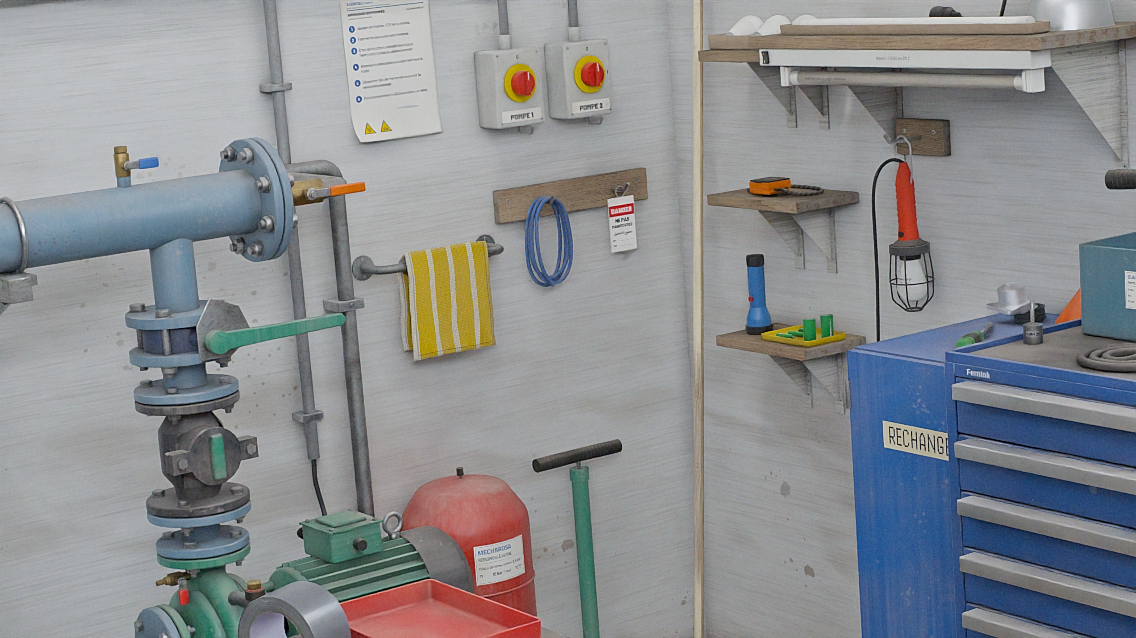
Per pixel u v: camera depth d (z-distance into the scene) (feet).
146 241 12.369
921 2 14.002
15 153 13.316
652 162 16.166
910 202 14.051
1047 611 11.254
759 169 15.545
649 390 16.367
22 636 13.659
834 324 15.174
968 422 11.490
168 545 12.797
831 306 15.168
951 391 11.553
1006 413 11.258
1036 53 12.071
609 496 16.248
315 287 14.621
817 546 15.709
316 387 14.703
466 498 14.594
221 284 14.214
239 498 12.734
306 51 14.402
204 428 12.587
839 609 15.628
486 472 15.581
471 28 15.129
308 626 7.813
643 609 16.548
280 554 14.672
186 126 13.956
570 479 15.639
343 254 14.493
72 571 13.811
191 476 12.611
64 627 13.818
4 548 13.532
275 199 12.575
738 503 16.363
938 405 12.394
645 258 16.219
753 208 14.800
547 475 15.897
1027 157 13.493
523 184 15.515
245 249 12.965
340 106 14.592
